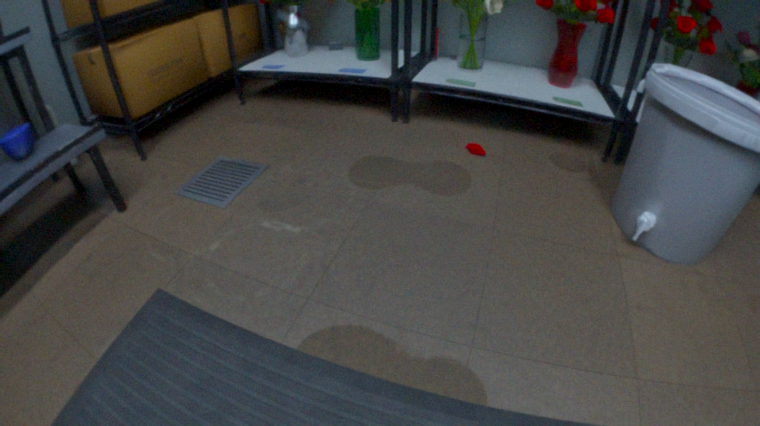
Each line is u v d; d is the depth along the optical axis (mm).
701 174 521
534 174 937
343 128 1151
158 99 1042
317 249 709
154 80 1002
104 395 410
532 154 1027
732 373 426
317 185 889
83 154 1091
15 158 563
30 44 758
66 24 833
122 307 563
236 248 706
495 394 467
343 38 1477
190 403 429
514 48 1268
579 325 554
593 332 540
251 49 1448
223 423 412
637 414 412
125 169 979
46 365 431
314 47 1489
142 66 938
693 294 582
